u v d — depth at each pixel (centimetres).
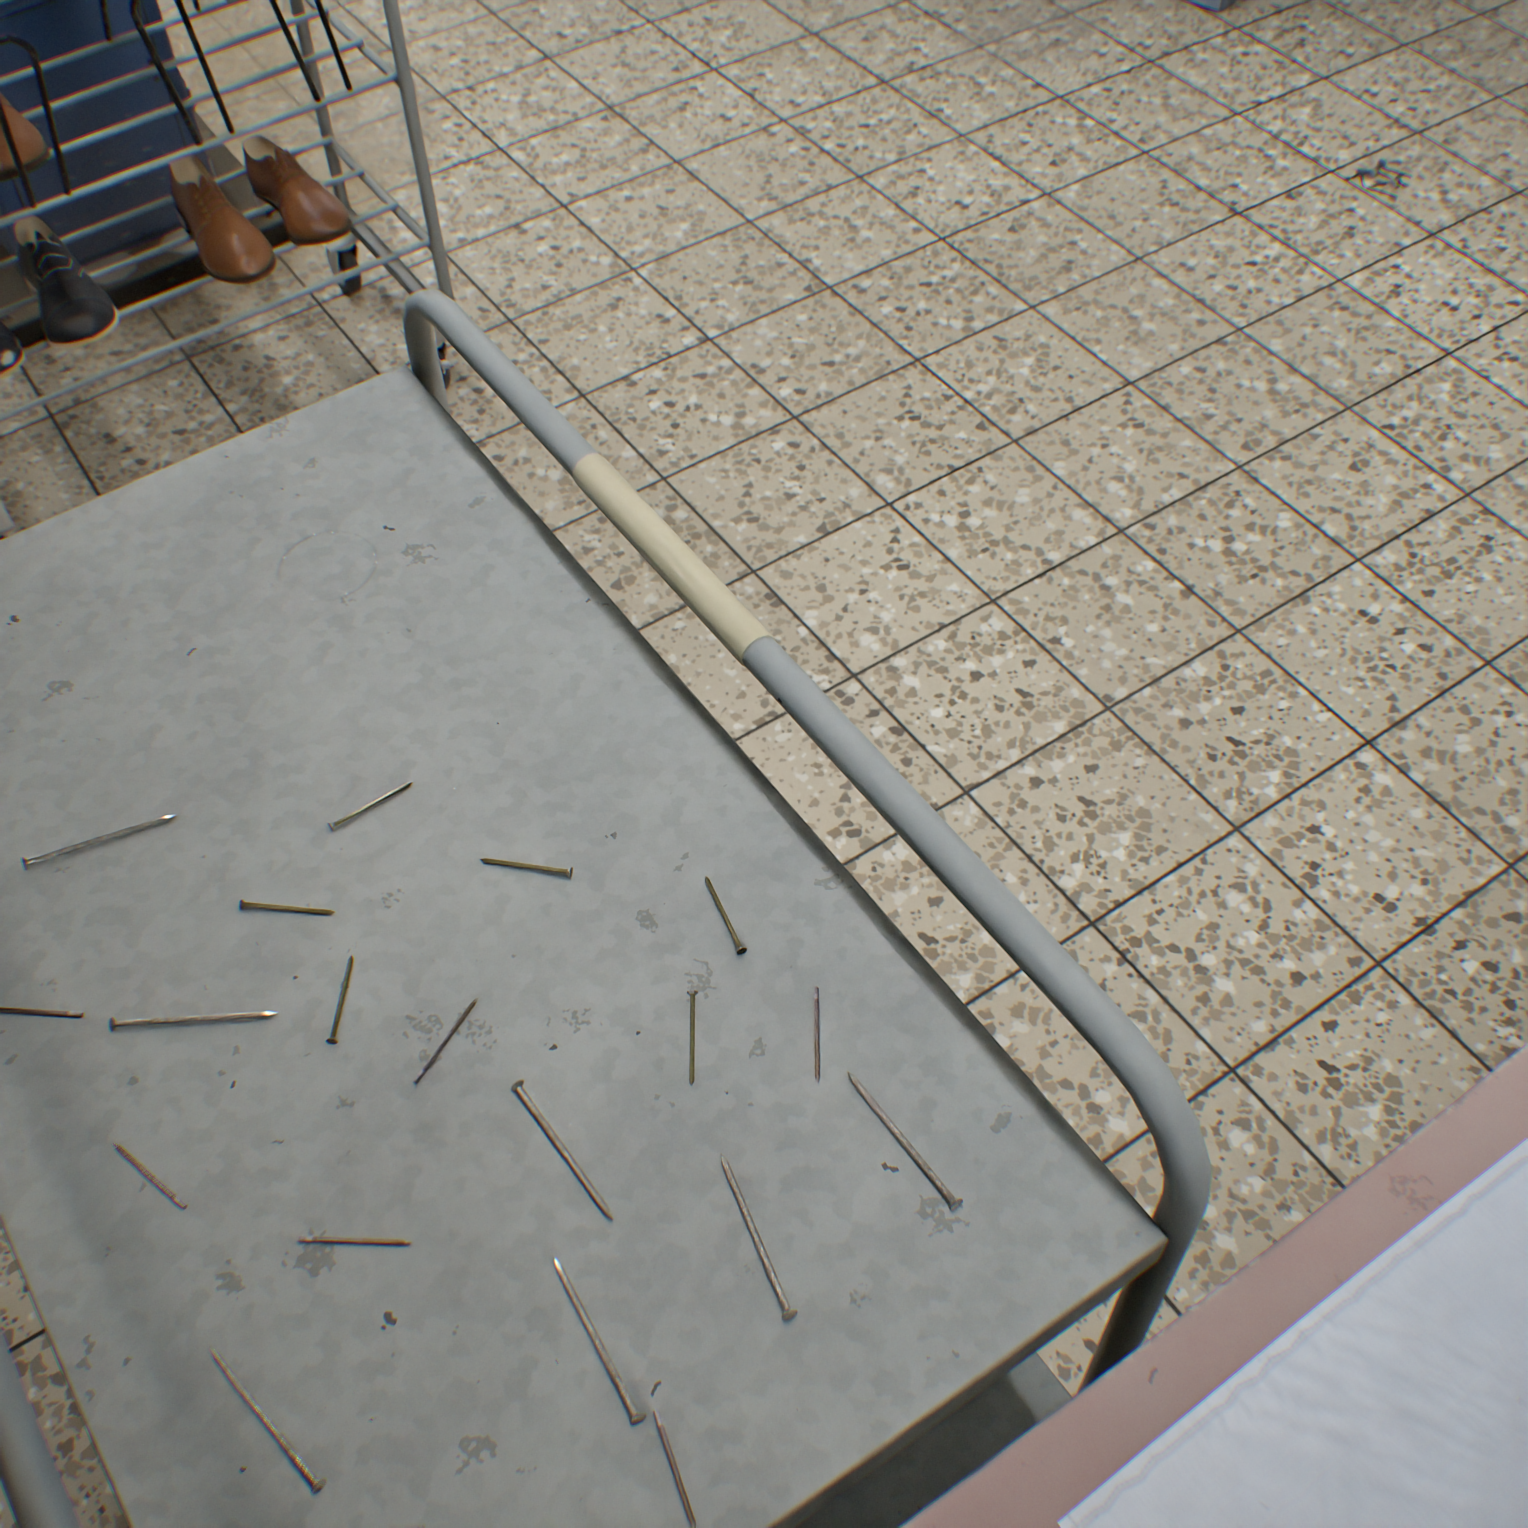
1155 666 232.2
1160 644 234.8
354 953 100.5
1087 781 220.0
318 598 119.3
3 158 209.3
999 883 91.0
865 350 277.3
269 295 291.8
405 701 112.9
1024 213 301.4
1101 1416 79.4
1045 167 310.8
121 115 276.2
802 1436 82.1
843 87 330.5
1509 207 300.9
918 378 272.4
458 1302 86.8
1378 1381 79.8
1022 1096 93.5
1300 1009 197.8
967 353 276.2
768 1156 91.7
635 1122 93.1
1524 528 247.9
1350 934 204.2
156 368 279.9
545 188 310.3
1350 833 213.7
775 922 101.2
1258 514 250.8
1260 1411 79.1
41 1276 88.0
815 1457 81.5
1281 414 265.1
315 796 108.1
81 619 118.6
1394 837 213.1
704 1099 93.9
